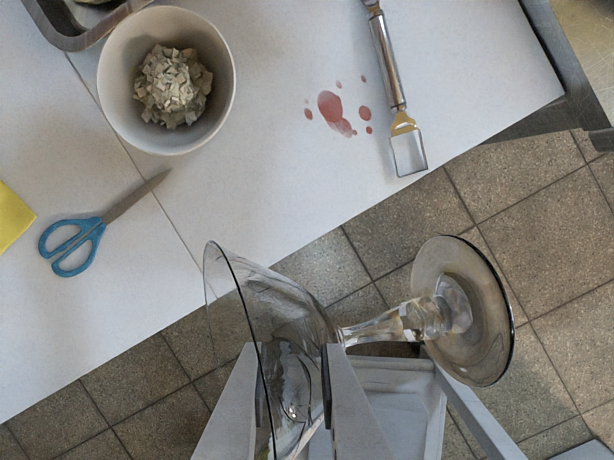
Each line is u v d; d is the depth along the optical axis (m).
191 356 1.500
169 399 1.534
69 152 0.585
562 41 0.478
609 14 0.462
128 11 0.501
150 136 0.537
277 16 0.533
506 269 1.350
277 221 0.572
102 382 1.549
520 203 1.316
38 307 0.625
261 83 0.547
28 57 0.571
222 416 0.168
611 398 1.380
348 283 1.406
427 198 1.342
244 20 0.537
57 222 0.596
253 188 0.568
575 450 1.402
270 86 0.546
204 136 0.512
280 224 0.572
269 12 0.533
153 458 1.576
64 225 0.602
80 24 0.556
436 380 1.192
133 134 0.525
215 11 0.539
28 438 1.615
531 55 0.512
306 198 0.563
